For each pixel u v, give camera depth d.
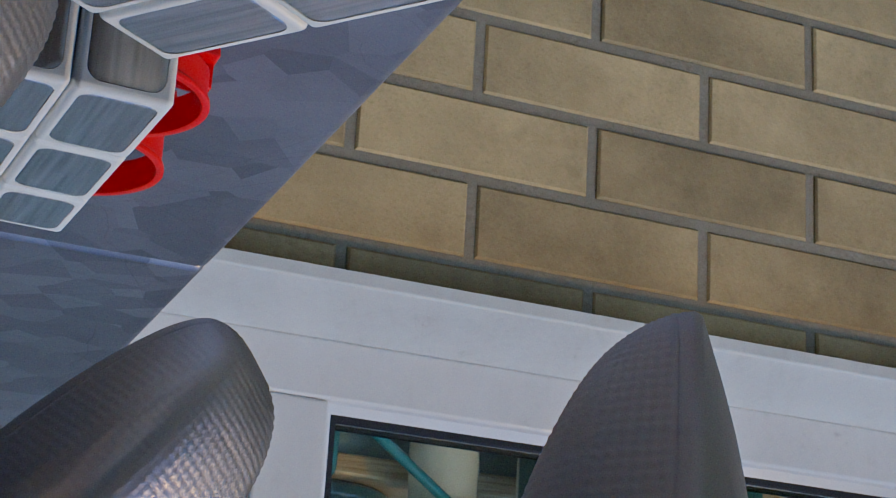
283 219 1.534
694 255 1.681
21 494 0.183
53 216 0.282
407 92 1.613
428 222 1.585
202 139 0.404
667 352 0.135
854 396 1.716
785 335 1.695
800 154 1.759
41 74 0.234
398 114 1.604
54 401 0.192
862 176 1.782
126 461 0.186
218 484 0.195
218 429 0.194
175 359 0.194
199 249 0.473
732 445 0.137
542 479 0.130
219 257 1.470
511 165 1.633
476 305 1.546
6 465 0.186
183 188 0.433
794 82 1.779
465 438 1.635
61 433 0.188
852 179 1.778
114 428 0.188
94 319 0.536
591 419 0.132
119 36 0.240
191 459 0.191
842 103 1.799
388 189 1.579
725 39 1.761
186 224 0.456
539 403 1.651
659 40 1.731
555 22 1.693
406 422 1.615
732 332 1.674
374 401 1.590
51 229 0.287
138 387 0.191
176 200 0.440
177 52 0.224
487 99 1.646
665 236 1.675
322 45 0.356
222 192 0.434
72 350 0.568
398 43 0.354
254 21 0.215
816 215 1.746
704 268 1.685
